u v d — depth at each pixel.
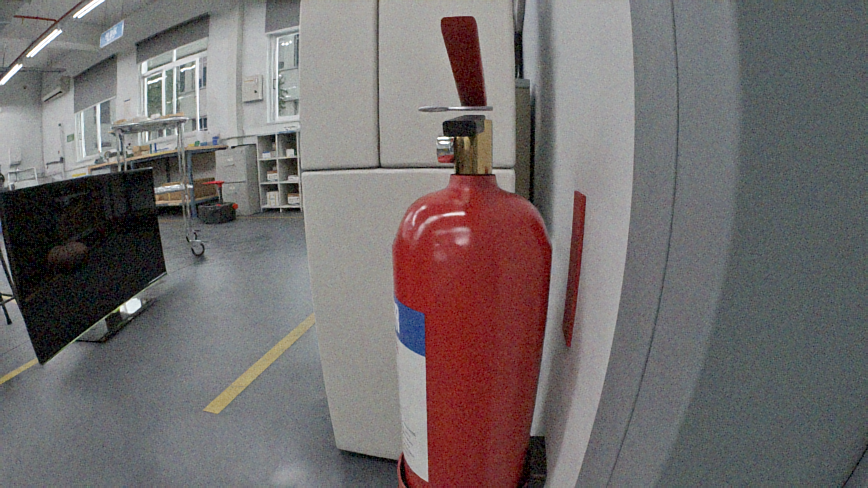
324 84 0.512
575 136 0.342
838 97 0.061
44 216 0.829
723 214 0.082
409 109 0.500
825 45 0.058
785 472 0.093
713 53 0.078
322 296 0.605
